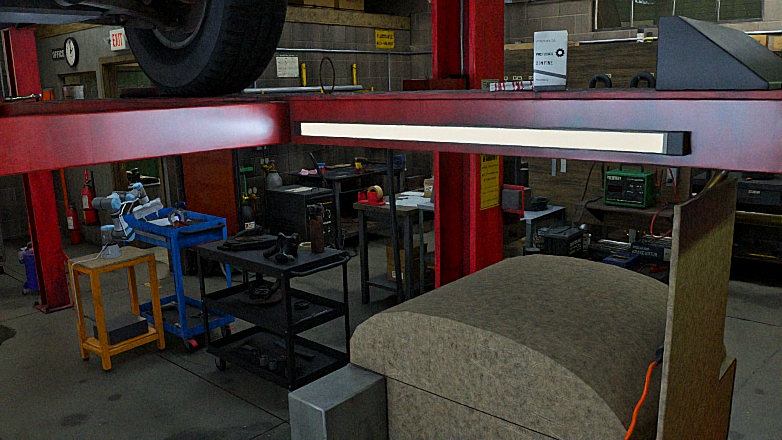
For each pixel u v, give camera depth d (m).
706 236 1.190
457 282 1.771
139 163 9.051
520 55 4.489
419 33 8.139
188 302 4.950
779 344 4.179
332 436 1.459
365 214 5.053
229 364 4.135
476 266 2.195
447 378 1.451
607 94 1.009
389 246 5.193
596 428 1.215
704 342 1.282
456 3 2.213
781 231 5.771
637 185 3.815
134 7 1.754
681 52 0.950
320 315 3.567
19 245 7.575
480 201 2.165
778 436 3.095
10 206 7.801
